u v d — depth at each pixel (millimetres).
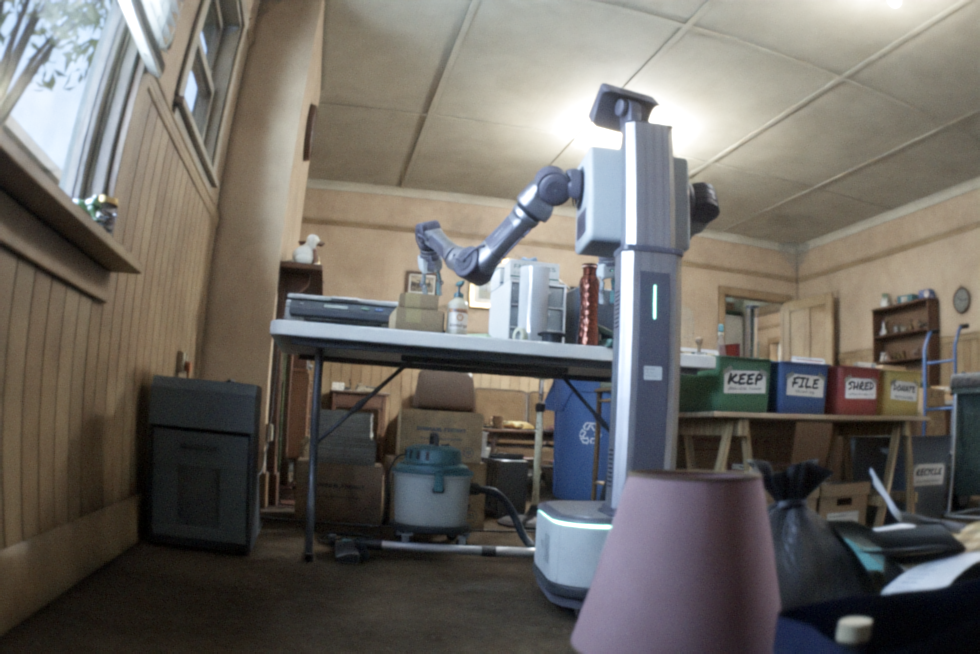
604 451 4524
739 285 7913
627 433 1681
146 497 2110
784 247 8107
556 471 4759
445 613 1630
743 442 2619
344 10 3759
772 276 8029
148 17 1474
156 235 2099
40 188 923
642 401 1691
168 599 1407
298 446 4602
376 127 5544
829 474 945
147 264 2027
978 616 579
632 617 654
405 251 7056
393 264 7014
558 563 1638
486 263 2046
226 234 3246
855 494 2776
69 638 985
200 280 2966
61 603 1165
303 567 1994
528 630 1515
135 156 1730
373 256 6976
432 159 6240
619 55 4169
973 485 2968
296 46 3424
